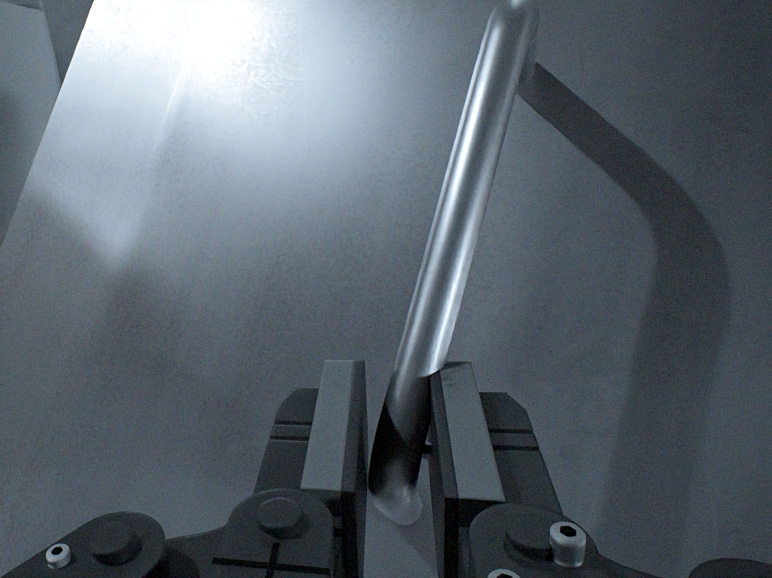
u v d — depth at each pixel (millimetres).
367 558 130
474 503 74
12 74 531
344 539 81
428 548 127
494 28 112
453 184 108
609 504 118
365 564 130
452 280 104
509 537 65
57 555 70
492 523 69
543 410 125
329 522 72
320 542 69
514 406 97
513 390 128
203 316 158
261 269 155
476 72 113
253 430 146
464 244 105
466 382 98
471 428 87
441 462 81
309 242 153
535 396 127
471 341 134
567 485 121
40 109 522
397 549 128
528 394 127
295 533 71
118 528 73
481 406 91
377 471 103
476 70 113
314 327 147
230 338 154
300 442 95
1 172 469
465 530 75
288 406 105
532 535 65
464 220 105
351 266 147
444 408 92
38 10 592
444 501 75
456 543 77
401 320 140
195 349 156
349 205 151
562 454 122
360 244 148
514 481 82
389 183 149
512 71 110
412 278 141
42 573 69
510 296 133
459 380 99
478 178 106
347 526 80
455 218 106
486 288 135
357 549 81
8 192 462
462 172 107
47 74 549
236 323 154
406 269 142
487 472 78
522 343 130
